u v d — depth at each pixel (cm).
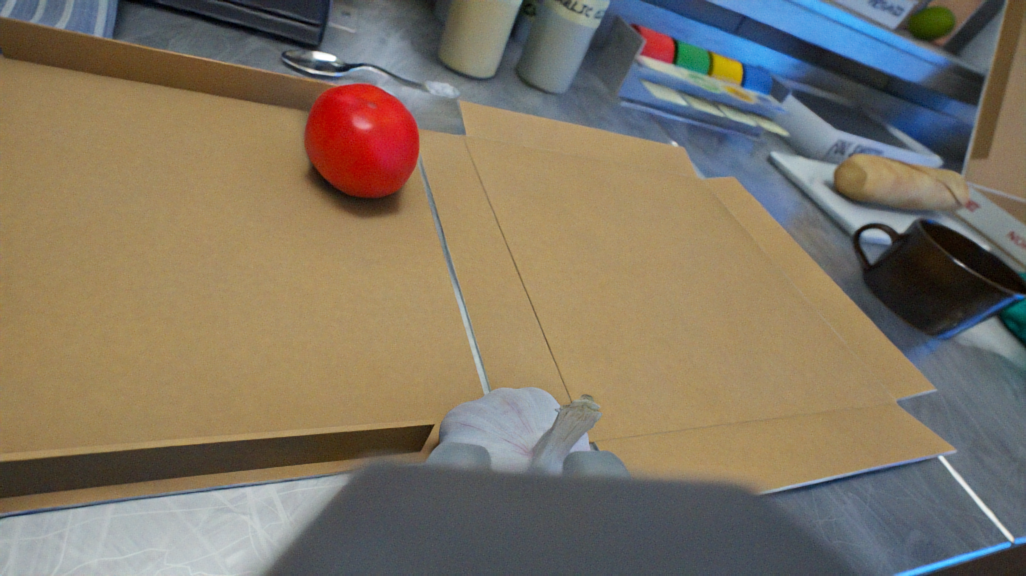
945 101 101.4
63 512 14.7
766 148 66.9
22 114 24.6
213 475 16.4
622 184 42.7
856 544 24.2
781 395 30.0
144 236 22.0
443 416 21.0
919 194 59.9
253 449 15.9
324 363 20.8
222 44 36.7
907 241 43.4
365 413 19.8
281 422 18.4
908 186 58.1
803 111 70.7
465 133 39.3
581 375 25.5
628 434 23.8
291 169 28.8
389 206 29.5
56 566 13.8
